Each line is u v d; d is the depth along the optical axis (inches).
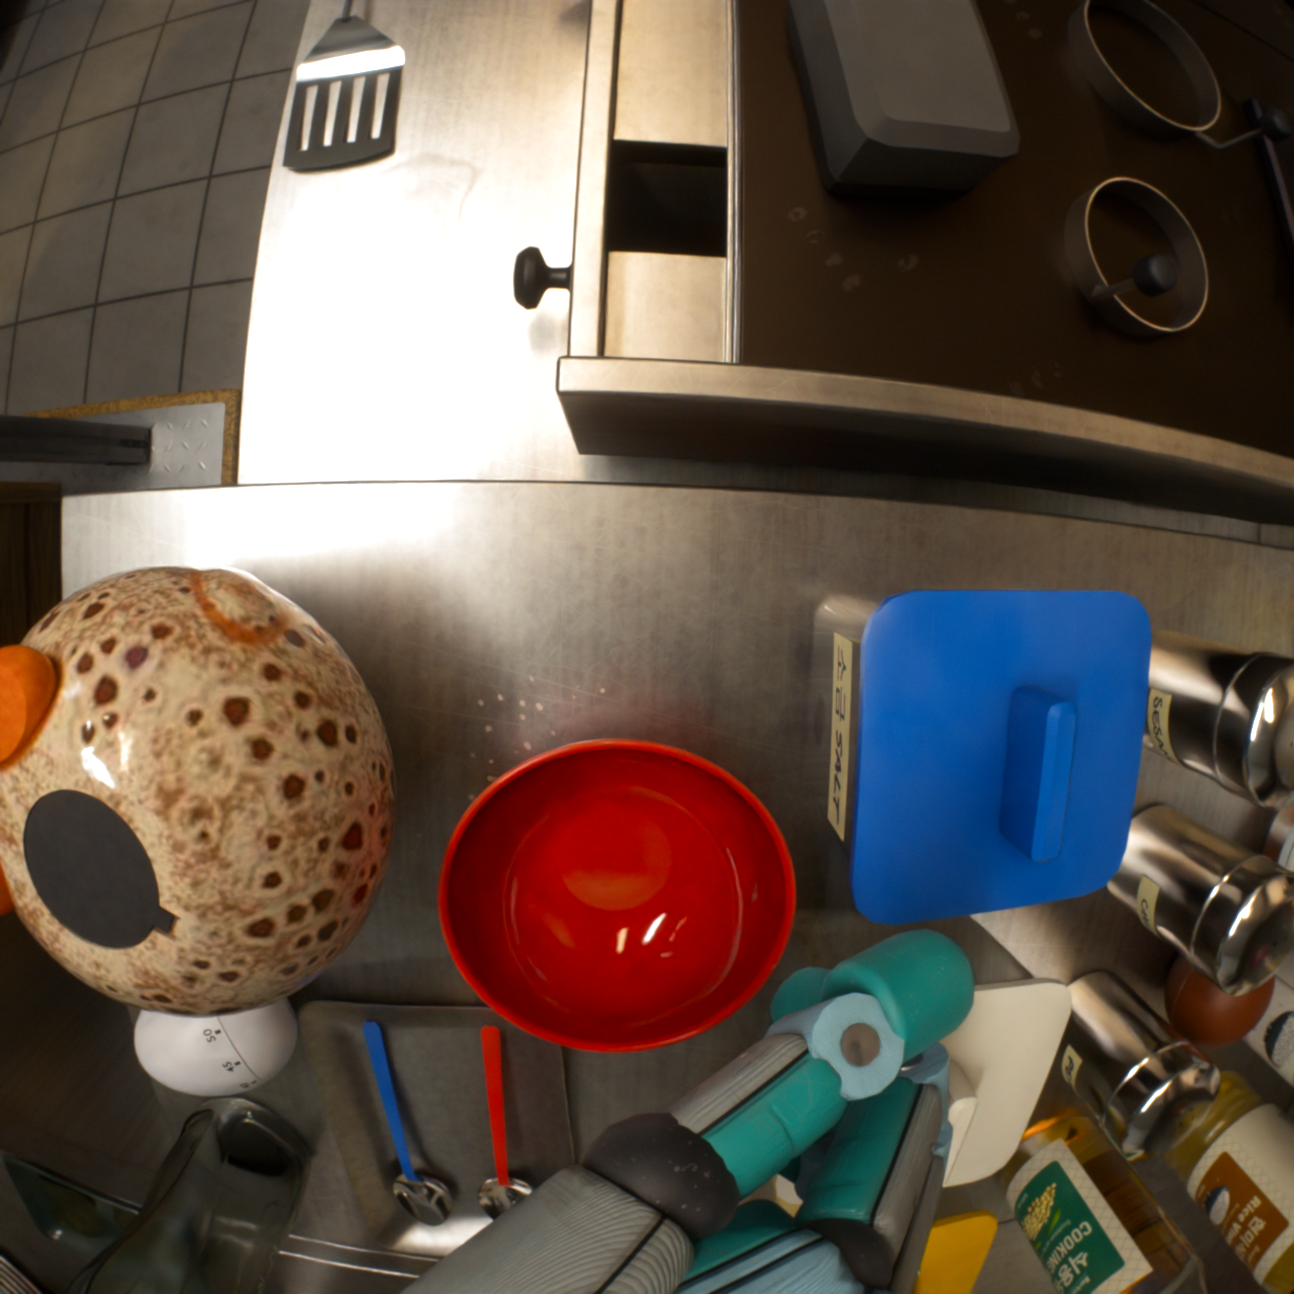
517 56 16.60
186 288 41.11
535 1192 3.51
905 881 8.55
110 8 36.16
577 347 10.69
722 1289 2.97
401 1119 12.64
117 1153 16.16
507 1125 12.72
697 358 11.54
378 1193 12.61
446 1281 2.91
